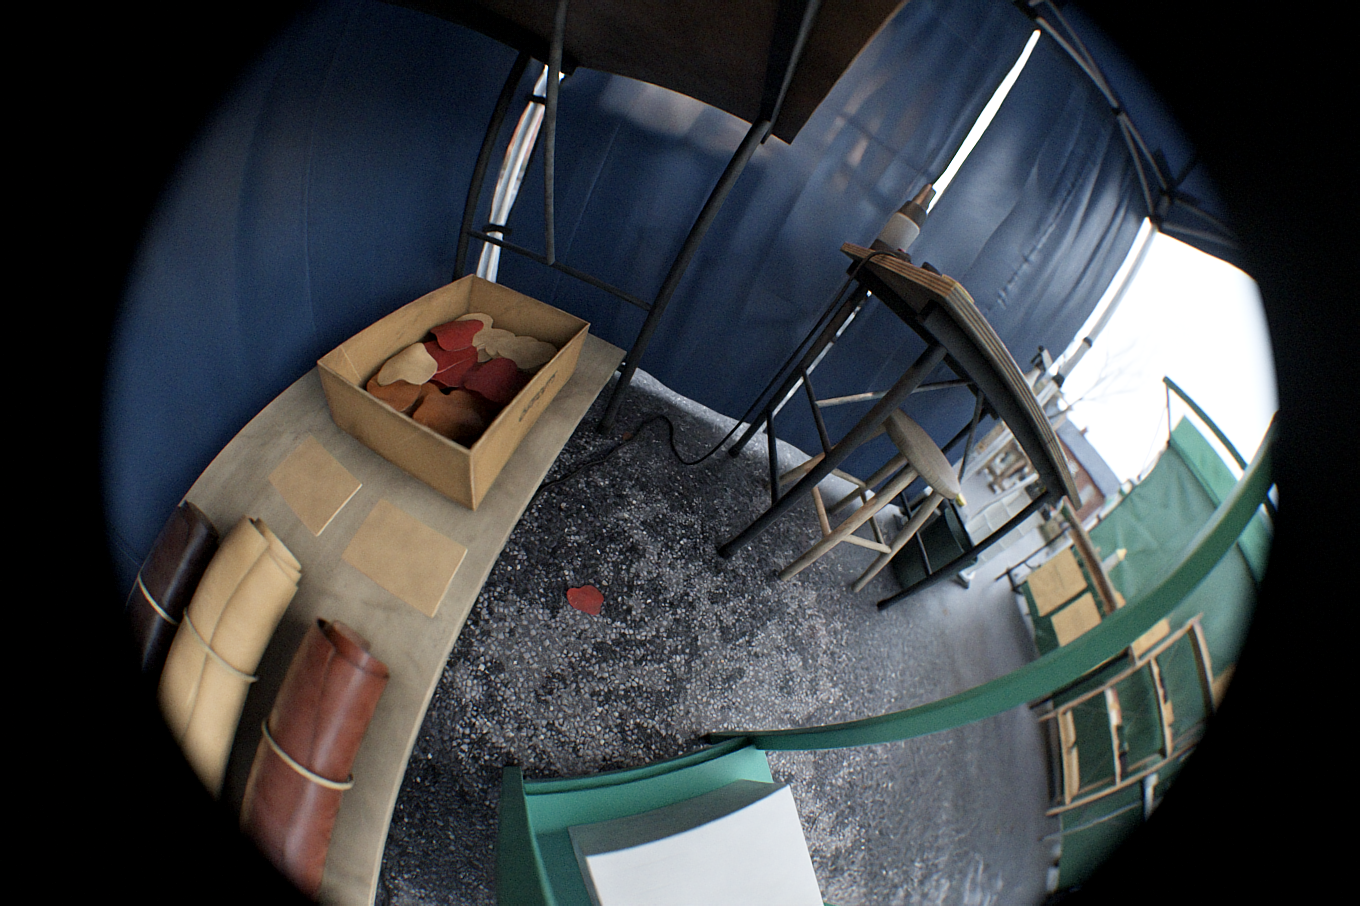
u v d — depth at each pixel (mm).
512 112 486
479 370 408
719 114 558
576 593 536
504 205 725
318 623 134
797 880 134
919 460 583
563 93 514
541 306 507
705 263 830
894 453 1127
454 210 576
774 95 256
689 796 263
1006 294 655
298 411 248
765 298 867
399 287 551
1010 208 486
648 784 261
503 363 431
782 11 89
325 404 283
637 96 533
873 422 471
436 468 294
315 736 64
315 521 205
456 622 248
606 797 231
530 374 529
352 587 201
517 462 412
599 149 636
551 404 513
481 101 377
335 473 250
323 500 224
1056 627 967
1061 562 1140
